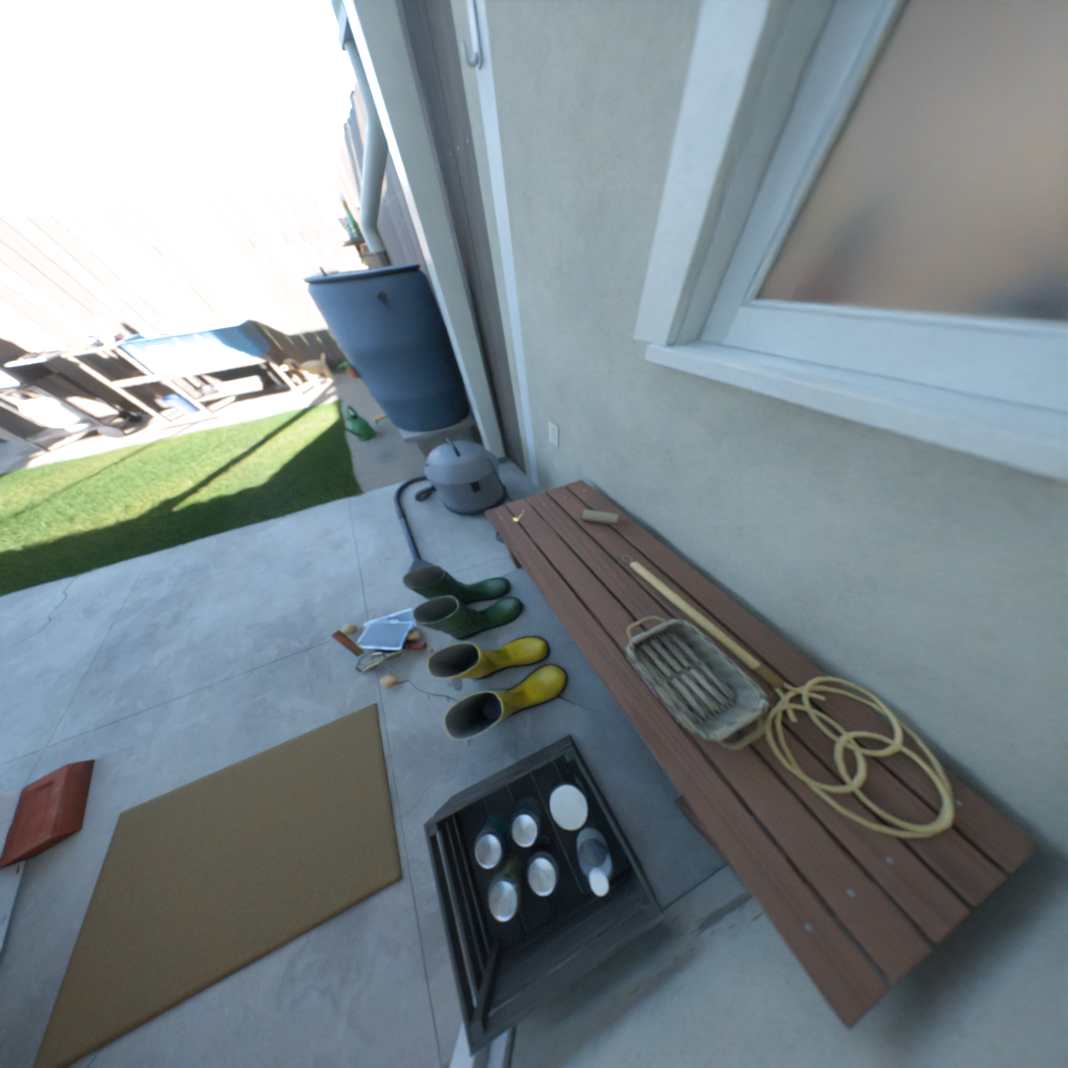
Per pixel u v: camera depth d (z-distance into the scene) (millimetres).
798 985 402
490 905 559
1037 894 380
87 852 746
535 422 1214
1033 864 410
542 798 735
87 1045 552
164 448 2497
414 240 1348
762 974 431
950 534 331
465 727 674
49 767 887
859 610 462
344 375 3577
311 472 1995
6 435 2730
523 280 782
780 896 374
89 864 730
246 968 601
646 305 487
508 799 739
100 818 791
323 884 669
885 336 326
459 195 838
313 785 797
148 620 1241
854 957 339
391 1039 533
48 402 2495
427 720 887
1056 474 240
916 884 371
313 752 851
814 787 435
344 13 646
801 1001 386
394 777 800
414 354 1404
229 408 3084
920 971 363
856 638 490
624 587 711
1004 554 304
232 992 582
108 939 640
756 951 462
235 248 2535
